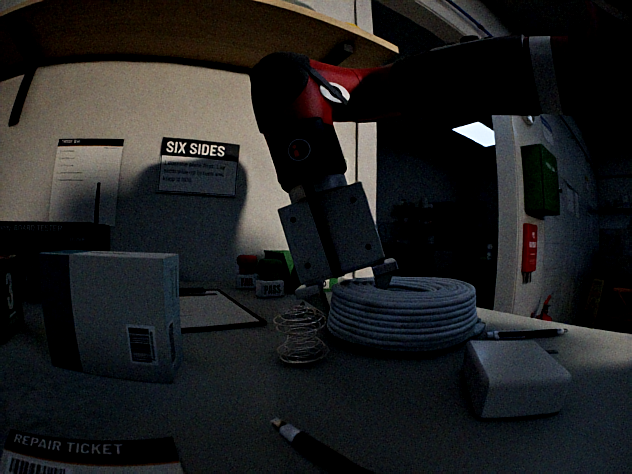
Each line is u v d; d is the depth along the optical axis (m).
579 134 2.741
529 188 1.408
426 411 0.154
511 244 1.415
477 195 6.088
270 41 0.541
